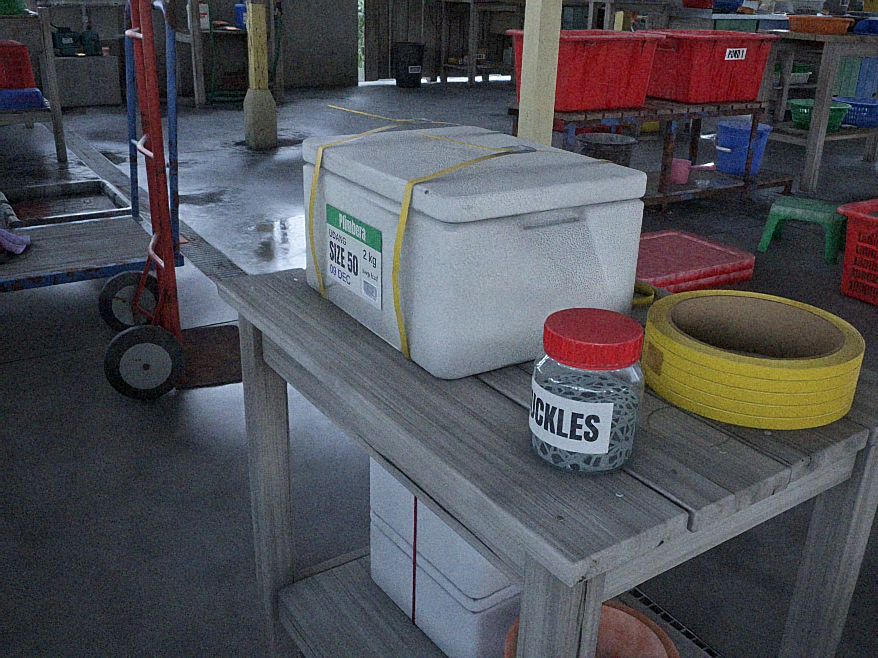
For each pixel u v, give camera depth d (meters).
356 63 8.544
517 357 0.850
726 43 3.963
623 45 3.640
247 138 5.391
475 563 0.988
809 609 0.914
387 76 8.751
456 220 0.756
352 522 1.714
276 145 5.391
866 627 1.461
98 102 6.927
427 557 1.069
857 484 0.837
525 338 0.847
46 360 2.381
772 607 1.505
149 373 2.141
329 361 0.853
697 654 1.098
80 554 1.593
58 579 1.525
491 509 0.633
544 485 0.653
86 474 1.848
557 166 0.883
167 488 1.807
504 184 0.798
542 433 0.670
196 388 2.246
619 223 0.862
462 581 1.012
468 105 7.420
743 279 3.193
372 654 1.085
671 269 3.033
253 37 5.112
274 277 1.084
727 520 0.729
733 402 0.743
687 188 4.173
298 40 8.149
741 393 0.738
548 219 0.829
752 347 0.899
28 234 2.873
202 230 3.622
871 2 7.561
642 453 0.701
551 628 0.626
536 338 0.855
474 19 8.378
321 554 1.616
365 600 1.180
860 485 0.835
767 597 1.530
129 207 3.520
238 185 4.405
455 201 0.749
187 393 2.218
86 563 1.569
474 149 0.958
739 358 0.740
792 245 3.649
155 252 2.459
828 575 0.885
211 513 1.728
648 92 4.210
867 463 0.825
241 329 1.071
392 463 0.819
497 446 0.706
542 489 0.648
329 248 0.973
